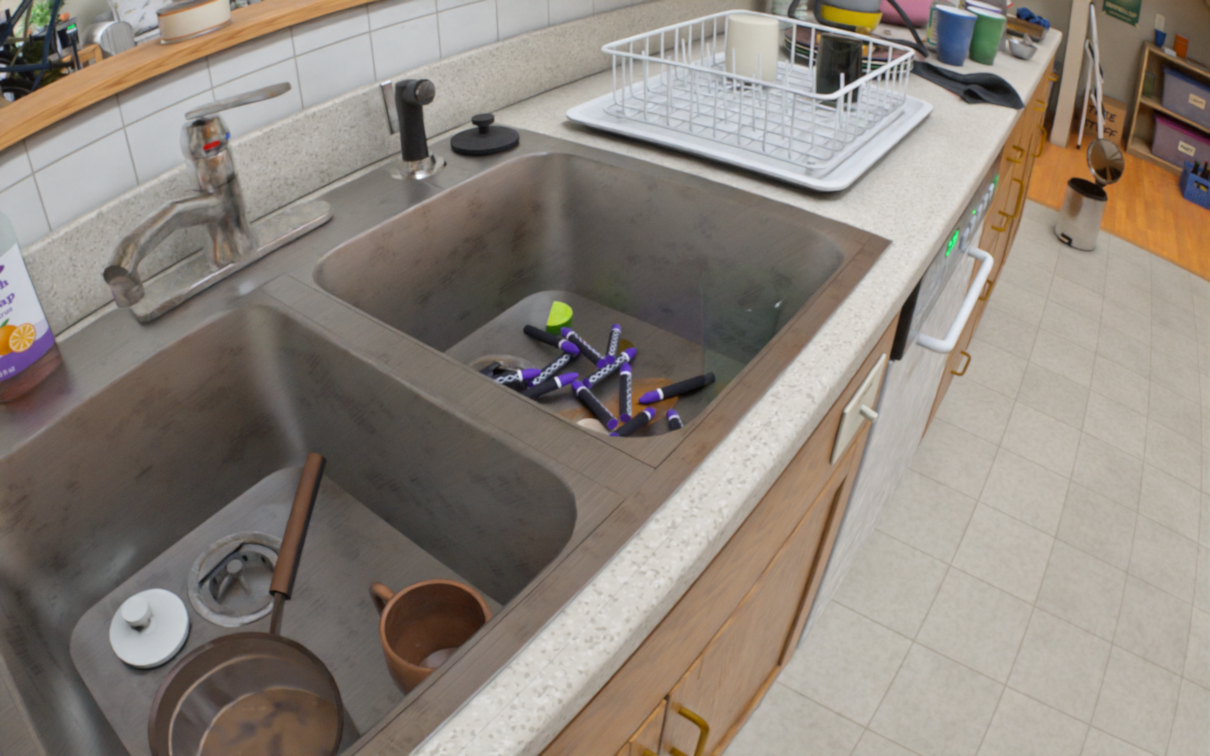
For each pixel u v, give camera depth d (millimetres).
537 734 349
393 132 855
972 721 1174
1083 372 1966
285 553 542
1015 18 1901
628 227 877
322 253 713
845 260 675
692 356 879
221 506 699
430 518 631
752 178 824
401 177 842
